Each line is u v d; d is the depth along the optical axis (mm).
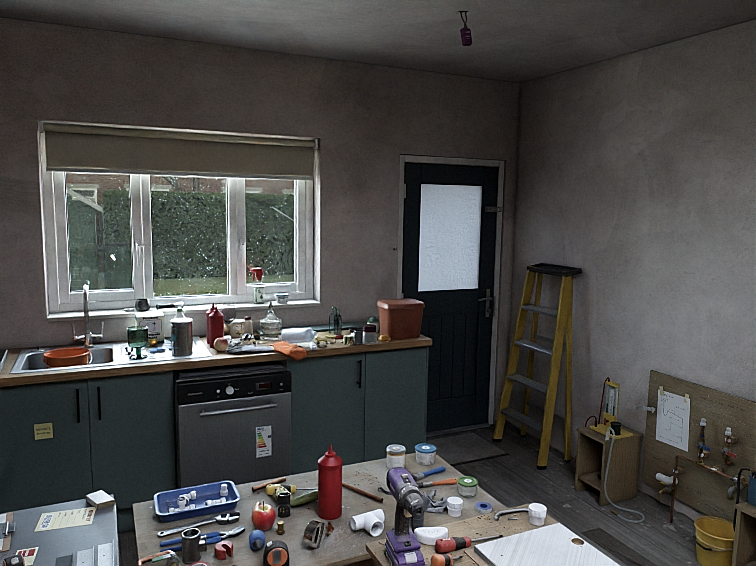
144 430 3084
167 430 3134
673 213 3343
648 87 3463
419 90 4147
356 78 3943
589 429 3642
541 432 3981
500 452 4233
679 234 3314
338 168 3966
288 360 3371
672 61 3313
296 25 3131
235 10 2903
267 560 1663
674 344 3370
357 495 2103
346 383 3542
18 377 2776
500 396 4779
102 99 3330
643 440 3590
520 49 3526
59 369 2896
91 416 2968
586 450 3690
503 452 4234
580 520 3355
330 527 1884
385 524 1916
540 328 4400
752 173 2932
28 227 3254
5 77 3127
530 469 3994
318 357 3446
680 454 3278
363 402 3606
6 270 3235
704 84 3144
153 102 3442
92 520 1762
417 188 4259
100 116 3336
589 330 3956
